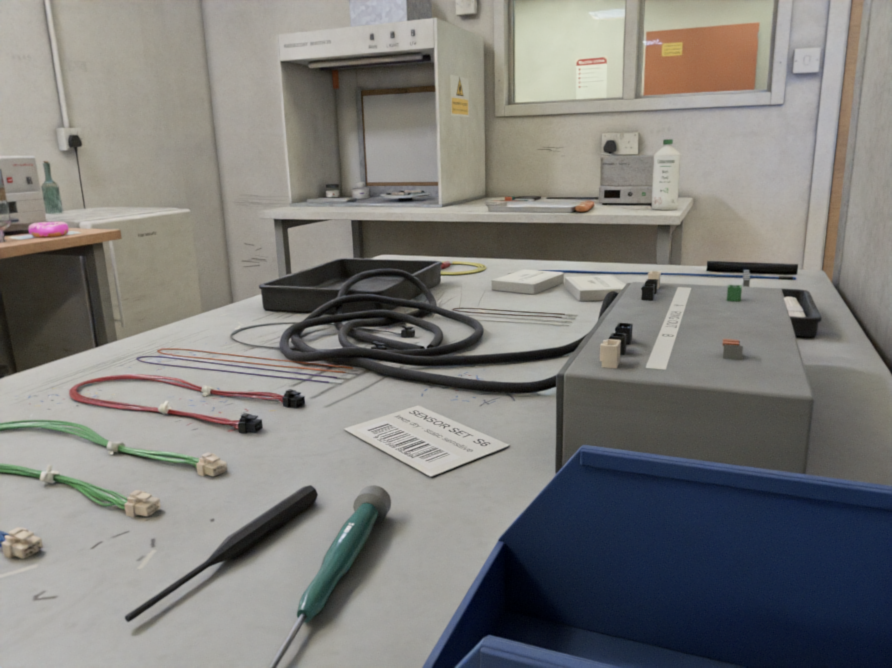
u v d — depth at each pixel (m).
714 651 0.233
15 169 2.129
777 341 0.403
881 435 0.416
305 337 0.671
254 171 3.611
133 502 0.346
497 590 0.249
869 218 0.731
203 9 3.493
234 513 0.346
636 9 2.737
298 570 0.298
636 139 2.827
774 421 0.324
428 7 2.951
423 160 3.090
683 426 0.341
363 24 2.847
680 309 0.484
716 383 0.336
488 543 0.314
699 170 2.802
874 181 0.719
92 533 0.332
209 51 3.539
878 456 0.388
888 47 0.699
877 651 0.213
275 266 3.706
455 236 3.273
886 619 0.210
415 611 0.269
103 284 2.220
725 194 2.787
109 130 3.032
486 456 0.402
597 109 2.883
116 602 0.280
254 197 3.651
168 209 2.726
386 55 2.693
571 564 0.246
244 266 3.784
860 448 0.399
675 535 0.229
